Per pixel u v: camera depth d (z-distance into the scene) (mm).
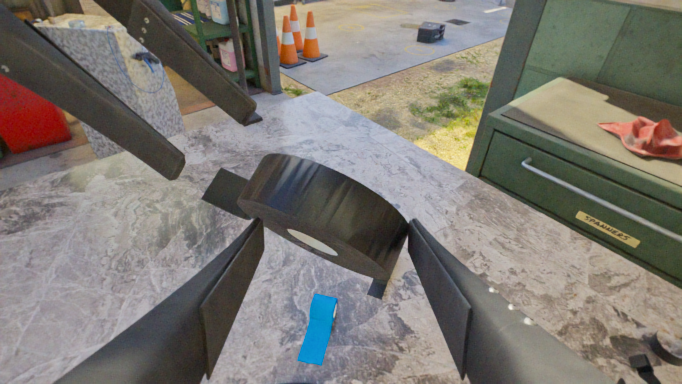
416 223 161
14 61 136
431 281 128
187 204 726
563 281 591
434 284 124
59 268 595
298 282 581
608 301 562
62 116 2475
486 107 1369
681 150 712
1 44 131
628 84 1005
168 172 154
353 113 1053
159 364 74
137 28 189
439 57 3932
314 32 3686
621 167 701
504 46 1226
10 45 131
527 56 1185
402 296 563
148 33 188
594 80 1063
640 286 586
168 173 155
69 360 477
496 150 893
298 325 522
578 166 763
